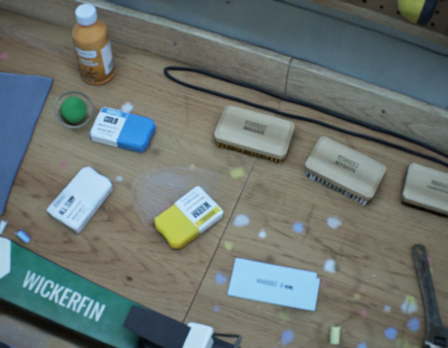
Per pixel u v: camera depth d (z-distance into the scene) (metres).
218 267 0.967
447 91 0.989
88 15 1.005
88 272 0.957
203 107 1.118
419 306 0.936
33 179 1.038
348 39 0.986
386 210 1.021
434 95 1.010
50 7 1.174
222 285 0.952
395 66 0.992
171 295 0.942
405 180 1.022
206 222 0.981
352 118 1.110
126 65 1.164
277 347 0.903
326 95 1.087
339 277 0.961
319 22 0.980
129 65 1.164
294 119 1.109
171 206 0.995
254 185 1.041
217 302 0.938
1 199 1.007
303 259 0.976
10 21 1.222
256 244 0.988
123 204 1.019
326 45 1.017
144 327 0.799
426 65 0.962
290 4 0.975
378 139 1.083
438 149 1.083
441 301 0.940
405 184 1.011
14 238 0.983
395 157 1.073
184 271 0.962
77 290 0.877
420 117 1.035
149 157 1.064
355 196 1.033
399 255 0.980
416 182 1.007
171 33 1.108
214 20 1.071
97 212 1.010
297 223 1.007
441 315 0.928
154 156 1.065
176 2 1.068
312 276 0.957
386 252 0.983
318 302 0.940
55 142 1.076
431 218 1.014
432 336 0.896
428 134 1.062
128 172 1.049
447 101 1.008
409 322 0.923
